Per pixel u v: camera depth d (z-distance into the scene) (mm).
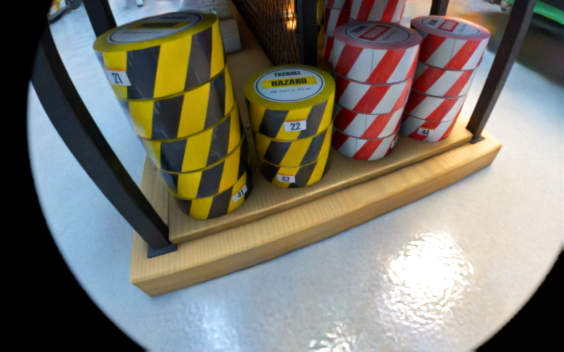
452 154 433
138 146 557
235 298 311
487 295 295
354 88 329
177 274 289
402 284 321
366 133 368
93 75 890
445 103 381
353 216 366
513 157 501
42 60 141
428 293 308
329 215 346
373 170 386
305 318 292
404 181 390
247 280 331
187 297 309
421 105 397
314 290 320
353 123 365
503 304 280
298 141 305
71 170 492
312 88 310
